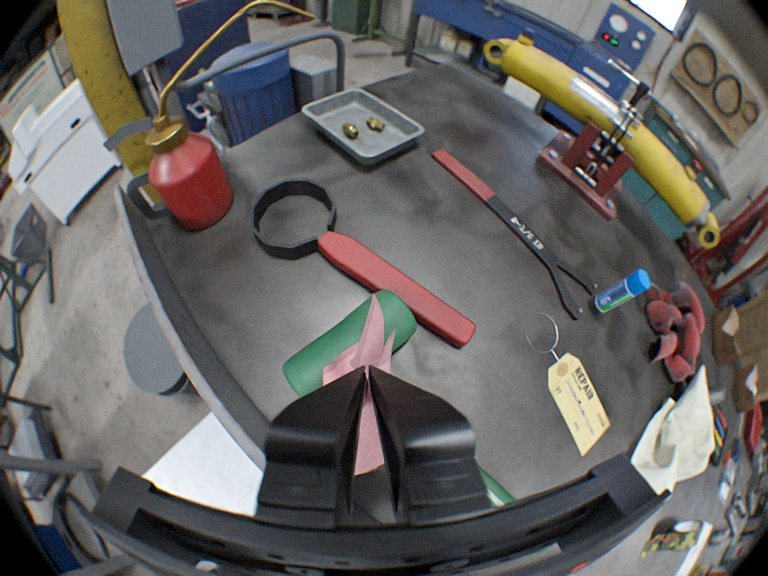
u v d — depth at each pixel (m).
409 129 0.383
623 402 0.259
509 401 0.250
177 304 0.217
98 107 0.196
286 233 0.299
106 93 0.193
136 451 0.707
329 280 0.282
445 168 0.376
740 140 0.764
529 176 0.404
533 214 0.366
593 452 0.229
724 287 1.308
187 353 0.166
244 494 0.298
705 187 1.076
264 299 0.263
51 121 0.524
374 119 0.378
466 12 1.481
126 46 0.153
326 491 0.051
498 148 0.424
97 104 0.190
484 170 0.390
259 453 0.146
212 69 0.335
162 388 0.604
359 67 2.156
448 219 0.337
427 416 0.071
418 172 0.366
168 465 0.286
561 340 0.286
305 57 0.638
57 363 0.712
